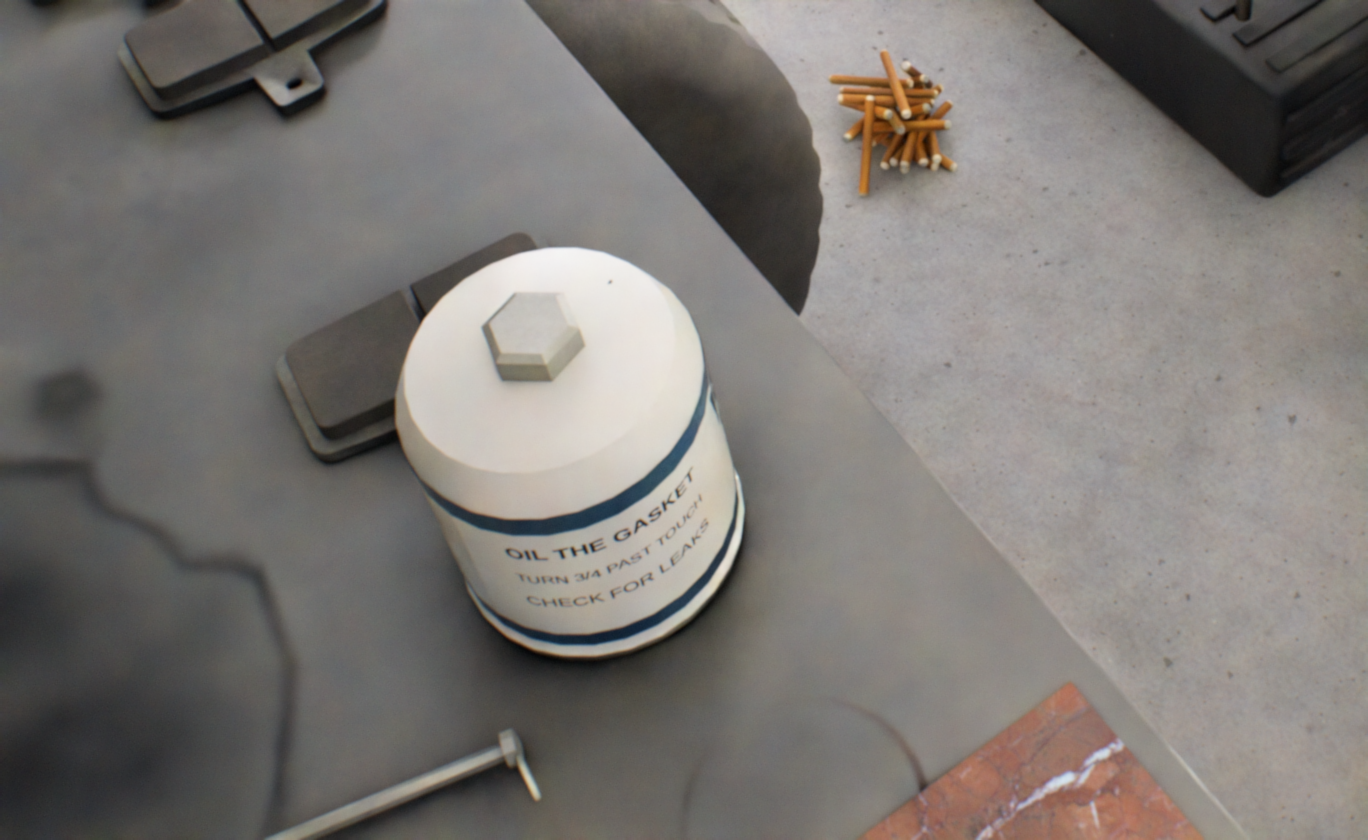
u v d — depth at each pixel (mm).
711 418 568
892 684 578
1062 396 1697
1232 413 1672
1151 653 1525
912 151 1860
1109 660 1523
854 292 1794
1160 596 1558
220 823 565
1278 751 1462
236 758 578
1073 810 546
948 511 618
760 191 1394
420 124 755
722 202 1381
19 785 577
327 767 574
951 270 1803
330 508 636
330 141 752
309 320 692
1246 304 1750
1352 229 1800
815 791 558
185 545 631
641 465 533
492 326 538
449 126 753
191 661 602
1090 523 1608
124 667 602
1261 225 1811
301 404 660
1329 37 1749
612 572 556
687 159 1329
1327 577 1558
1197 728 1479
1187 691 1501
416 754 575
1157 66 1871
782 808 555
